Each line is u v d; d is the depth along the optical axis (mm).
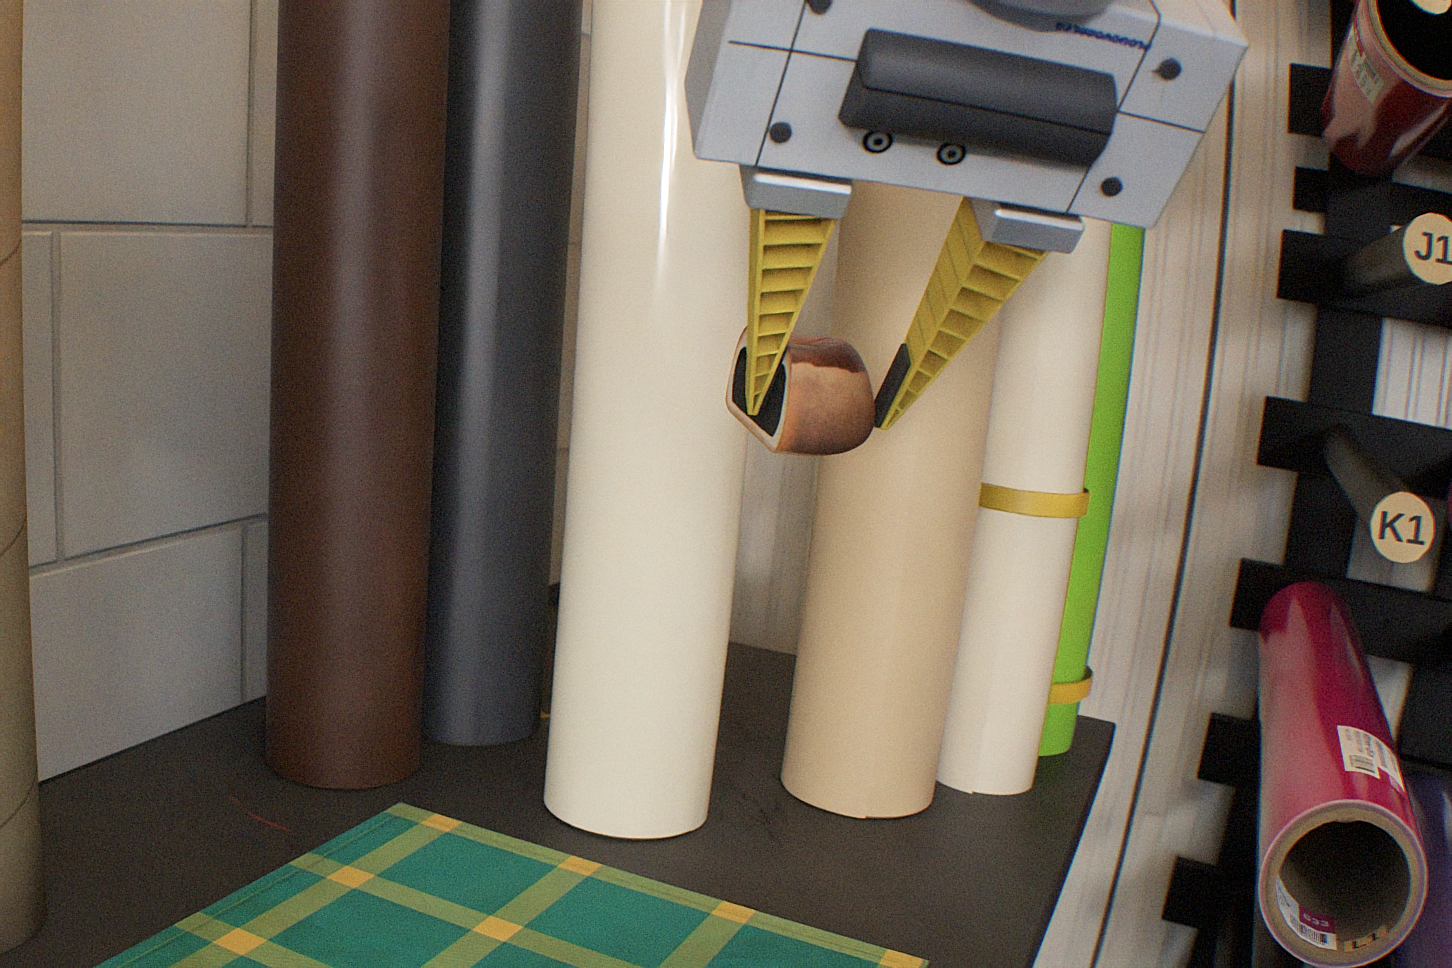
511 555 772
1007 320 679
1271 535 1114
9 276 491
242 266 786
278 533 714
